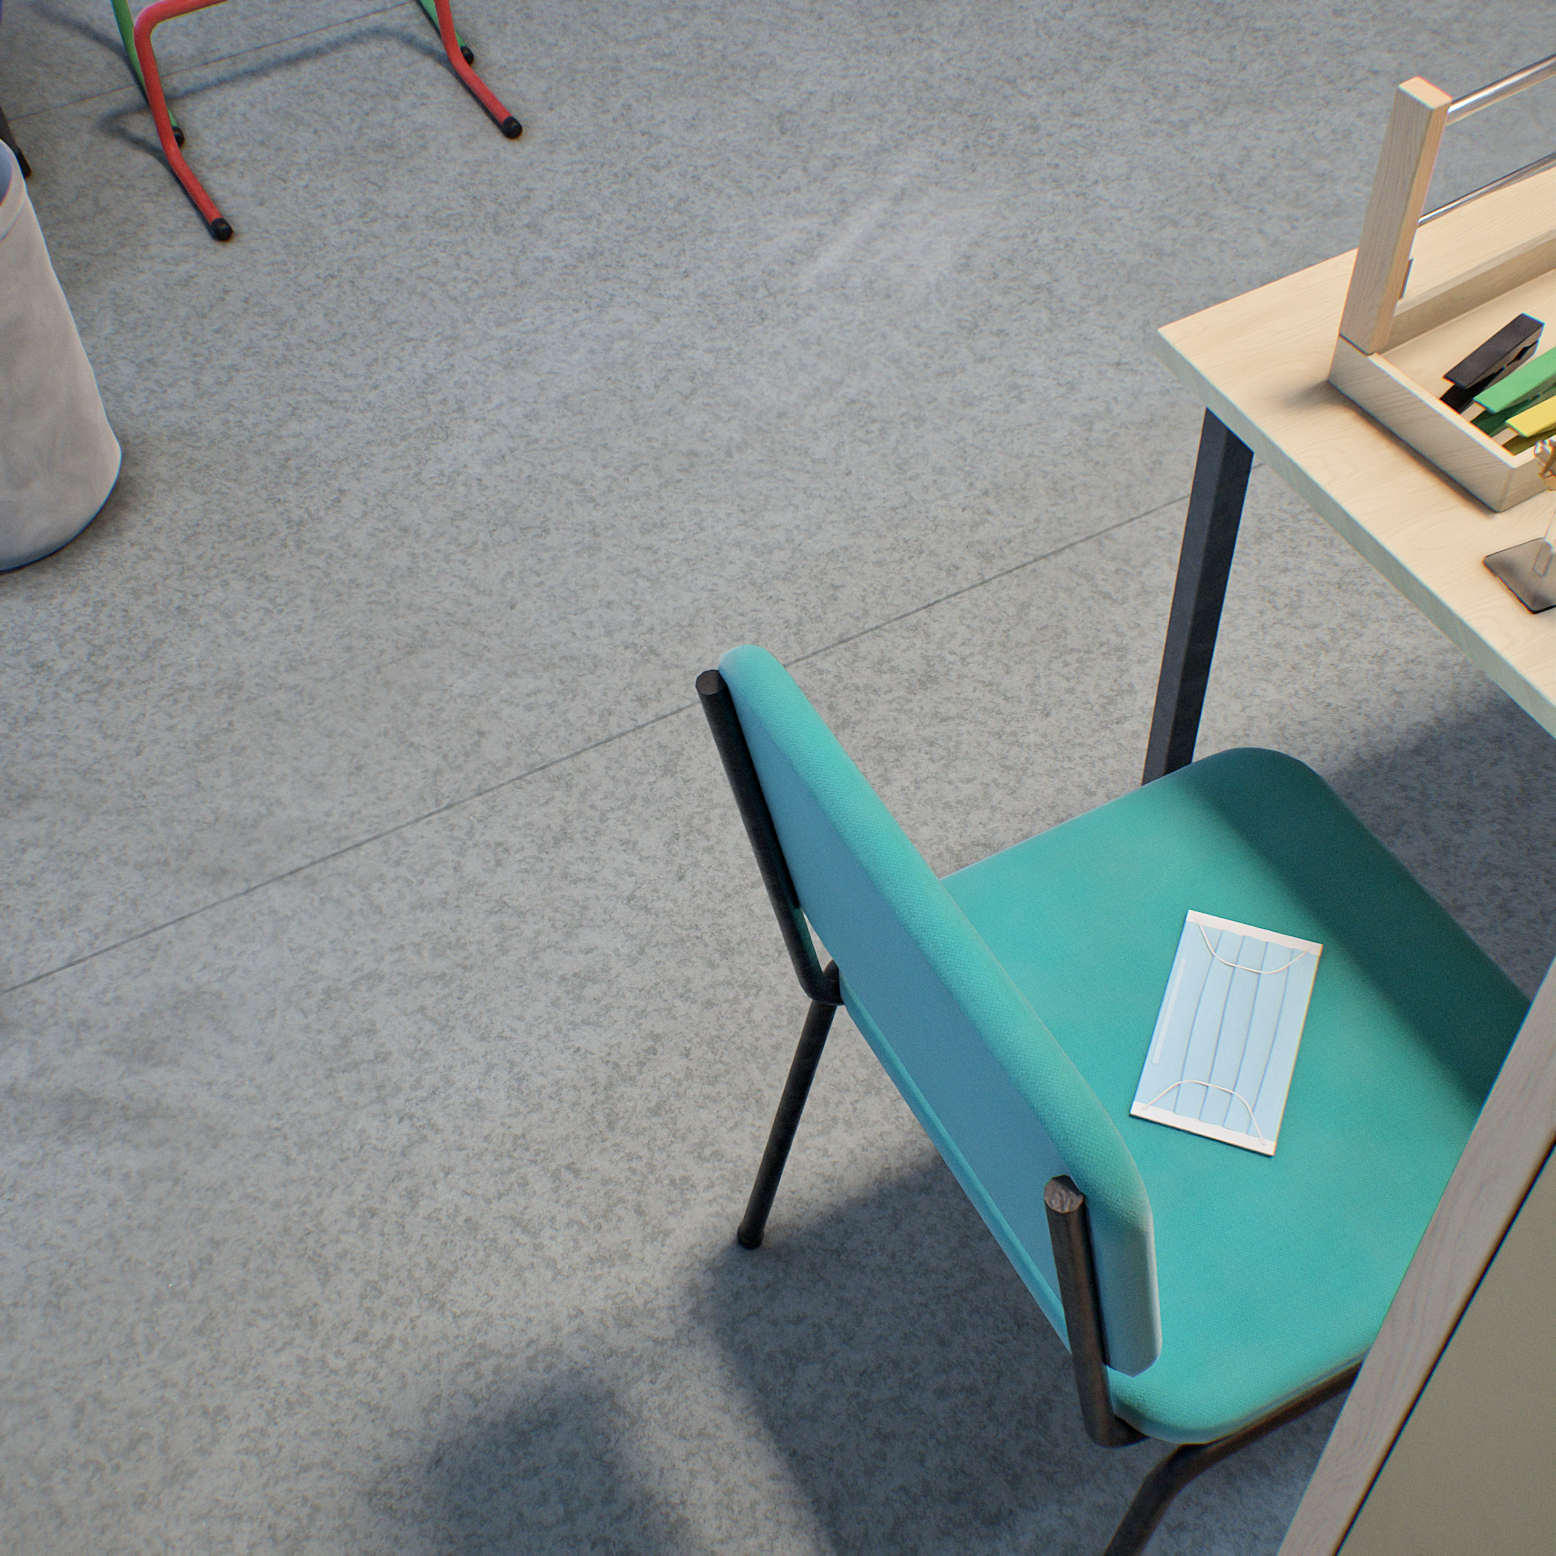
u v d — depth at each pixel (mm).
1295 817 1494
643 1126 1872
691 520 2378
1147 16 2988
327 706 2222
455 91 2961
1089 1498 1641
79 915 2059
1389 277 1273
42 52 3067
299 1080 1923
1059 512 2355
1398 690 2158
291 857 2092
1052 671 2201
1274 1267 1273
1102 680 2189
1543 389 1314
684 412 2499
